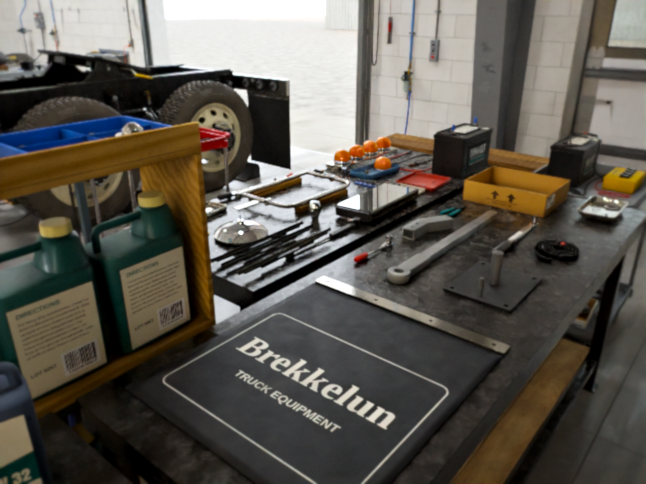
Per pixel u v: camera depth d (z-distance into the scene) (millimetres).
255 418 1144
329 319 1505
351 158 2980
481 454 2007
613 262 1958
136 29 8292
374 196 2329
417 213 2369
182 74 5325
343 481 993
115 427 1126
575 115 4714
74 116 4152
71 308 1244
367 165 2868
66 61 4775
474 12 5011
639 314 3308
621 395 2620
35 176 1084
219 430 1112
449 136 2700
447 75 5363
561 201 2398
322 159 6608
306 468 1021
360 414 1156
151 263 1385
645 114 4356
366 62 5903
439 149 2760
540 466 2215
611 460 2245
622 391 2647
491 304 1574
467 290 1650
